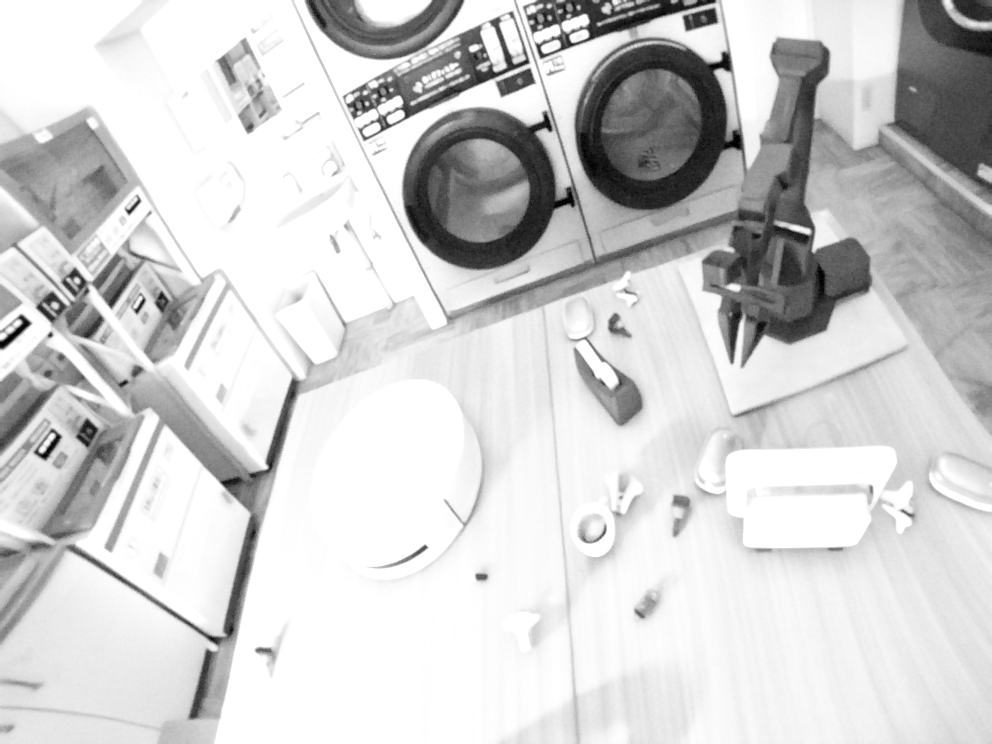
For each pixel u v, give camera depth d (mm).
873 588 544
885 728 444
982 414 1247
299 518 1052
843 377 768
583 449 902
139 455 1619
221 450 2306
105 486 1448
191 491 1851
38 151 1783
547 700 640
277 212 2617
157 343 2227
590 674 644
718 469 745
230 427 2223
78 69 1683
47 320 1452
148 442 1681
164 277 2404
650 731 560
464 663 720
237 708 773
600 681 632
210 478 1986
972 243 1647
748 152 2120
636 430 884
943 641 468
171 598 1583
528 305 2521
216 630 1765
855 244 850
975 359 1362
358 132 2033
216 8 1899
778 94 703
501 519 872
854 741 449
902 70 1982
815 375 783
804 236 801
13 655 1133
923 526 556
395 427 981
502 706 655
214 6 1891
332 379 2772
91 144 1825
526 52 1865
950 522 541
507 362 1122
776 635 572
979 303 1476
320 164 2469
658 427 869
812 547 624
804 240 795
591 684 634
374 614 831
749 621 601
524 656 696
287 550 1002
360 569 878
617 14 1768
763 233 663
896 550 557
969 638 460
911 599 511
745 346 707
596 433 913
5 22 1569
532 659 689
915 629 488
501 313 2562
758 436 777
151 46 1952
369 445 976
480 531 871
